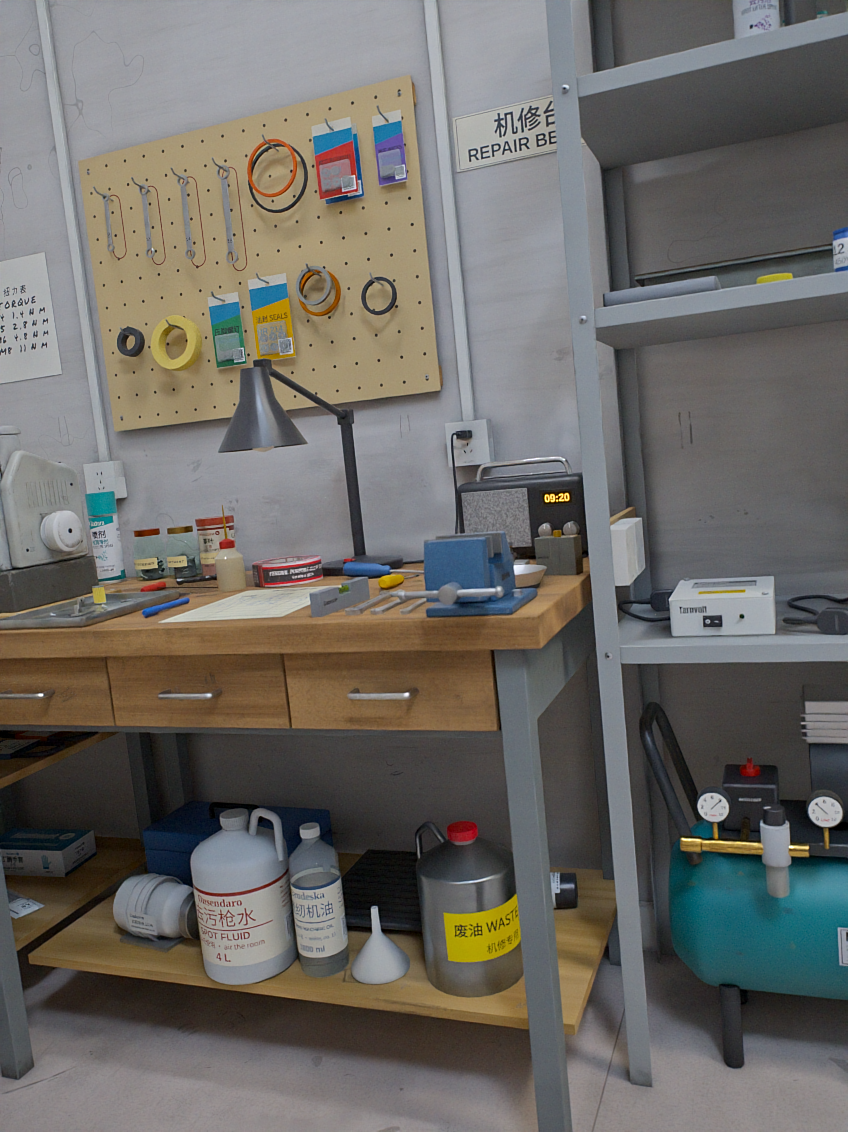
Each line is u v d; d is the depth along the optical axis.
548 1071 1.301
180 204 2.014
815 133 1.592
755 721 1.768
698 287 1.319
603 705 1.435
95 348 2.169
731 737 1.788
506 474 1.869
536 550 1.537
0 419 2.300
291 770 2.149
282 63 1.910
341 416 1.823
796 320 1.529
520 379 1.831
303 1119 1.505
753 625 1.398
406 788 2.051
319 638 1.307
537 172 1.763
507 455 1.862
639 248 1.718
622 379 1.741
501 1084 1.541
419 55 1.809
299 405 1.983
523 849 1.266
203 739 2.224
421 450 1.925
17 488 1.666
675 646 1.387
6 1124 1.564
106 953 1.738
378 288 1.884
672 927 1.537
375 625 1.274
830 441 1.653
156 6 1.991
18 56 2.130
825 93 1.408
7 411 2.288
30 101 2.136
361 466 1.977
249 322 1.996
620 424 1.731
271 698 1.375
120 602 1.720
